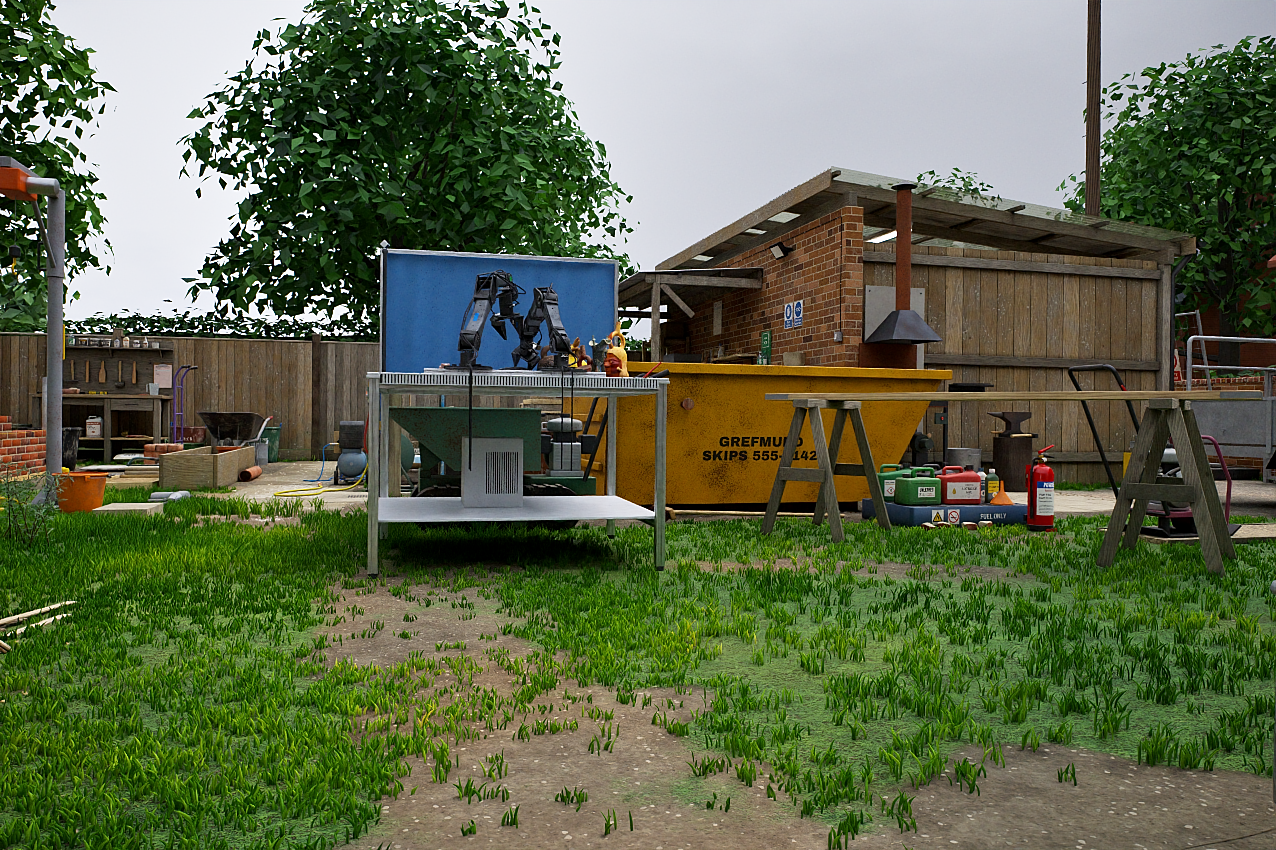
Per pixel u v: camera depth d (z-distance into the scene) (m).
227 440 9.948
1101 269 9.364
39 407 11.228
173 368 12.113
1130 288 9.516
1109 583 3.727
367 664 2.408
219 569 3.709
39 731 1.867
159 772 1.628
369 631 2.709
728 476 6.181
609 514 3.993
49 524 4.890
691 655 2.538
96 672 2.279
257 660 2.432
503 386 3.776
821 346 8.942
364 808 1.505
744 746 1.801
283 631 2.759
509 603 3.152
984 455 9.030
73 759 1.688
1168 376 9.556
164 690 2.103
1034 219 9.207
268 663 2.404
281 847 1.384
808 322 9.226
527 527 5.093
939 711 2.028
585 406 6.559
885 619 2.918
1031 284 9.206
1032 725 1.978
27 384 11.758
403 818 1.491
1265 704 2.072
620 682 2.256
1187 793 1.618
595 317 4.985
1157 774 1.705
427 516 3.834
